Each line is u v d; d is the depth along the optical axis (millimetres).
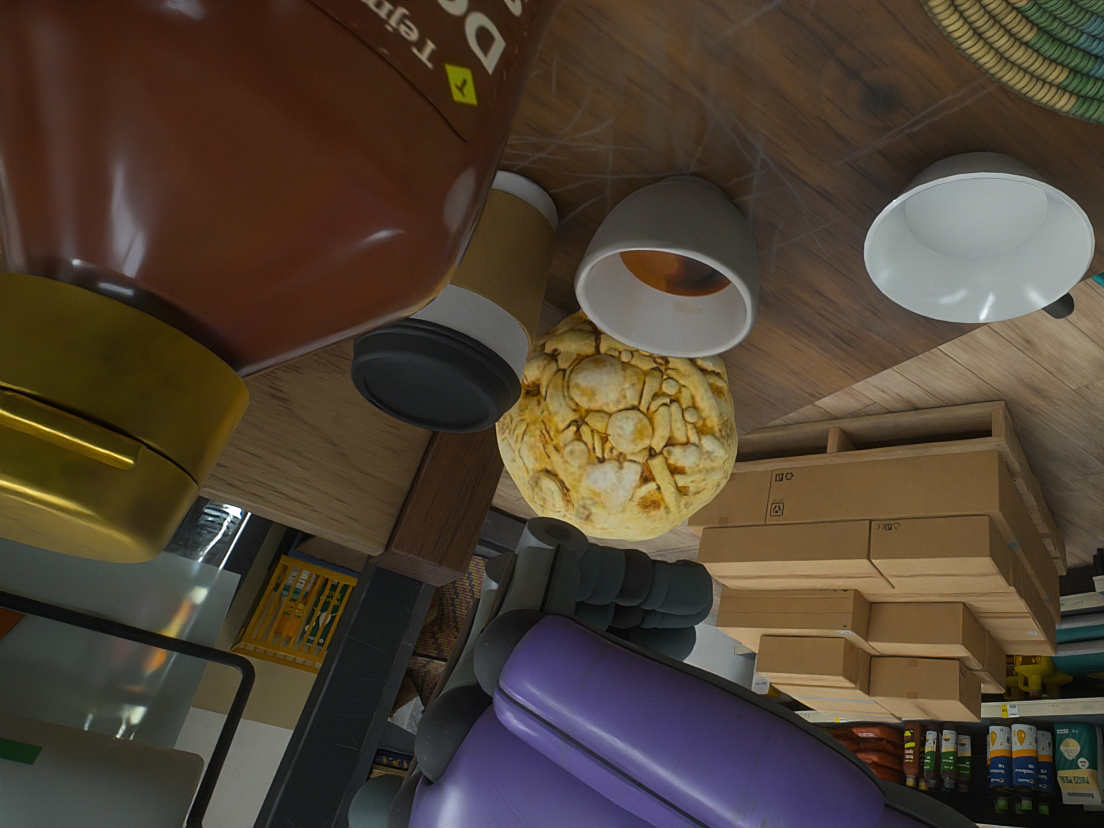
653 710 116
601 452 347
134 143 95
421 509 425
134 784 393
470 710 131
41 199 93
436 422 320
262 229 103
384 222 116
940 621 2033
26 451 81
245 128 101
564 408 349
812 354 425
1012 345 1721
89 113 94
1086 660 2521
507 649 124
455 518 435
